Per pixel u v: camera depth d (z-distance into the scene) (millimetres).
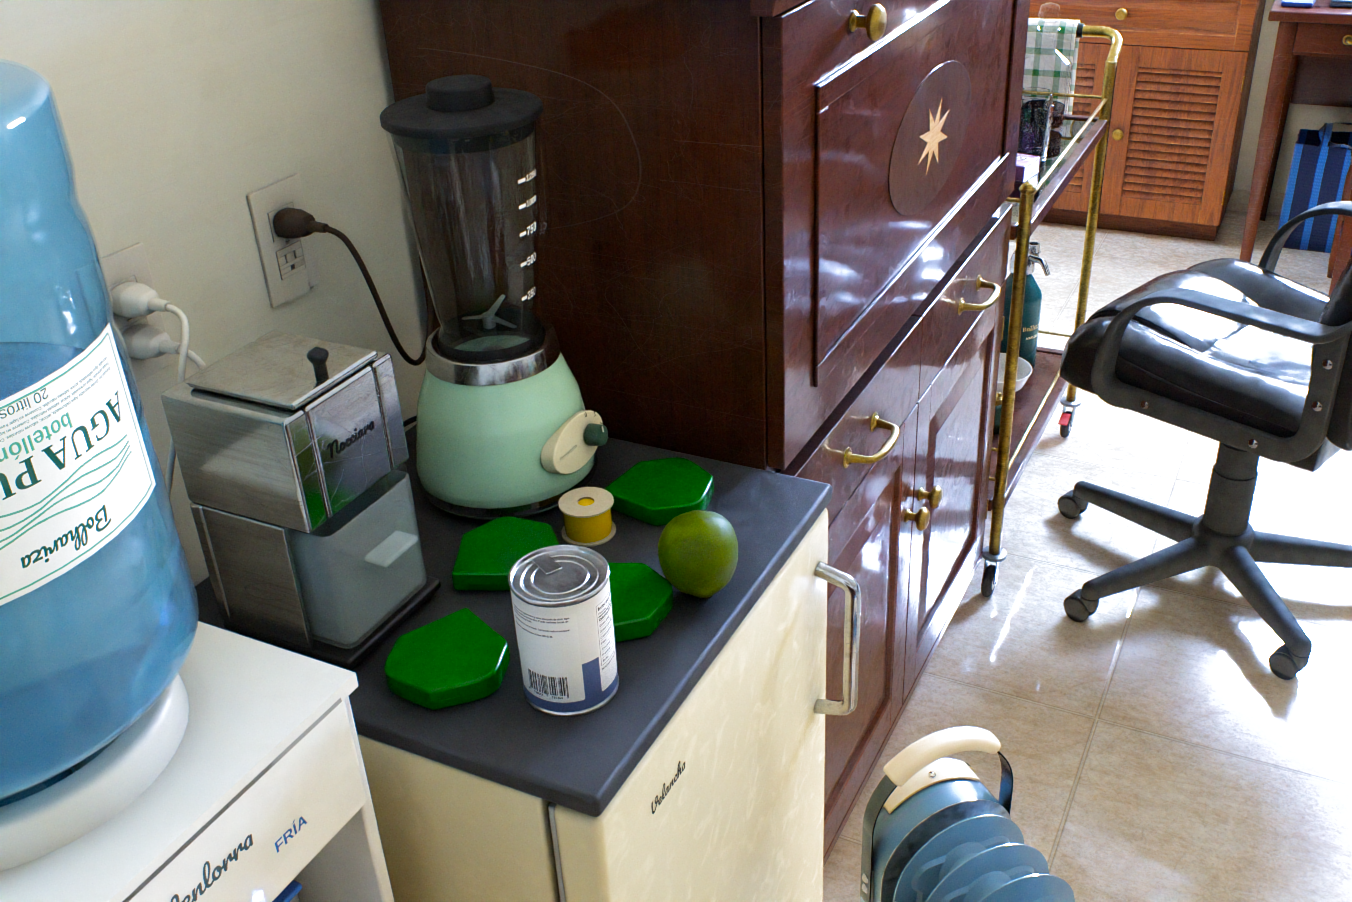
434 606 1133
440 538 1228
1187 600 2460
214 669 908
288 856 869
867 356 1532
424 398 1235
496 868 1022
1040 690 2257
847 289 1418
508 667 1055
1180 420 2135
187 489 1035
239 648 927
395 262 1428
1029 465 2918
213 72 1149
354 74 1312
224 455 992
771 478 1296
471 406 1199
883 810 1266
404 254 1439
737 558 1110
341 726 895
